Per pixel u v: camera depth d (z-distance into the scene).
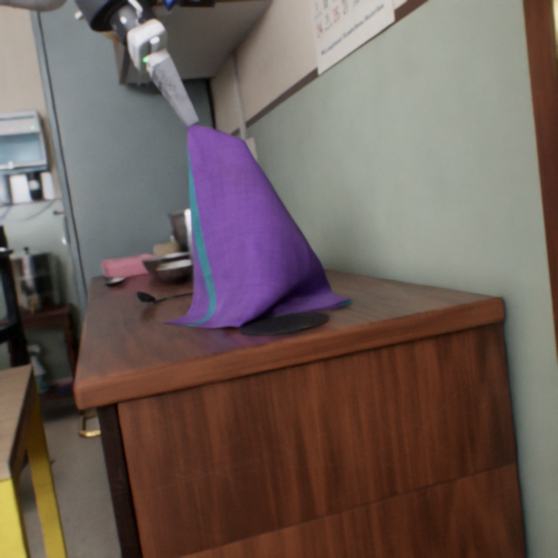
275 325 0.684
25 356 2.518
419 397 0.671
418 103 0.818
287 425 0.631
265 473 0.628
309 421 0.638
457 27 0.710
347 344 0.631
